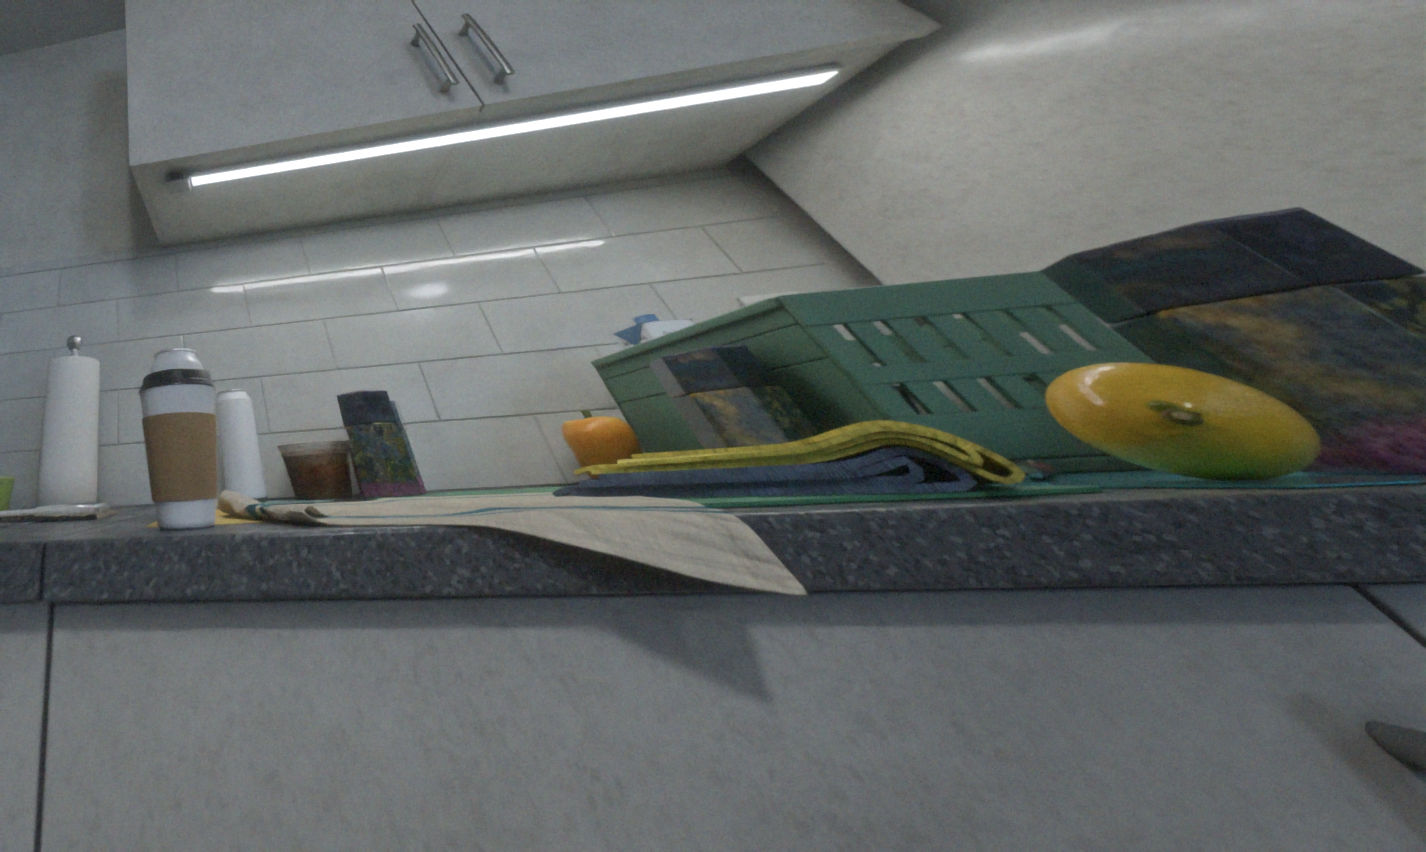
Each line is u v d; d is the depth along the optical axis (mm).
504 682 216
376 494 575
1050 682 185
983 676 189
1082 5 517
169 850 210
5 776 236
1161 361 280
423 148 773
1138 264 277
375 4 871
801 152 779
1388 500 181
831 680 197
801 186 786
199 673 241
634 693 206
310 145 770
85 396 754
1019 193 576
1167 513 191
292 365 861
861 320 439
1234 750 169
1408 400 220
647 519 222
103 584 256
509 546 229
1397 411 221
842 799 181
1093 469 358
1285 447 215
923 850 172
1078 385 256
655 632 215
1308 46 416
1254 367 247
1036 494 232
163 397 338
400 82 749
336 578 236
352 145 770
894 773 182
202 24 956
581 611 224
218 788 217
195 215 949
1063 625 192
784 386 469
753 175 878
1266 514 185
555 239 885
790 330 458
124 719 237
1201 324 260
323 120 740
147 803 220
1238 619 184
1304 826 159
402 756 211
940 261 647
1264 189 442
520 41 742
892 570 198
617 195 906
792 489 270
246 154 783
